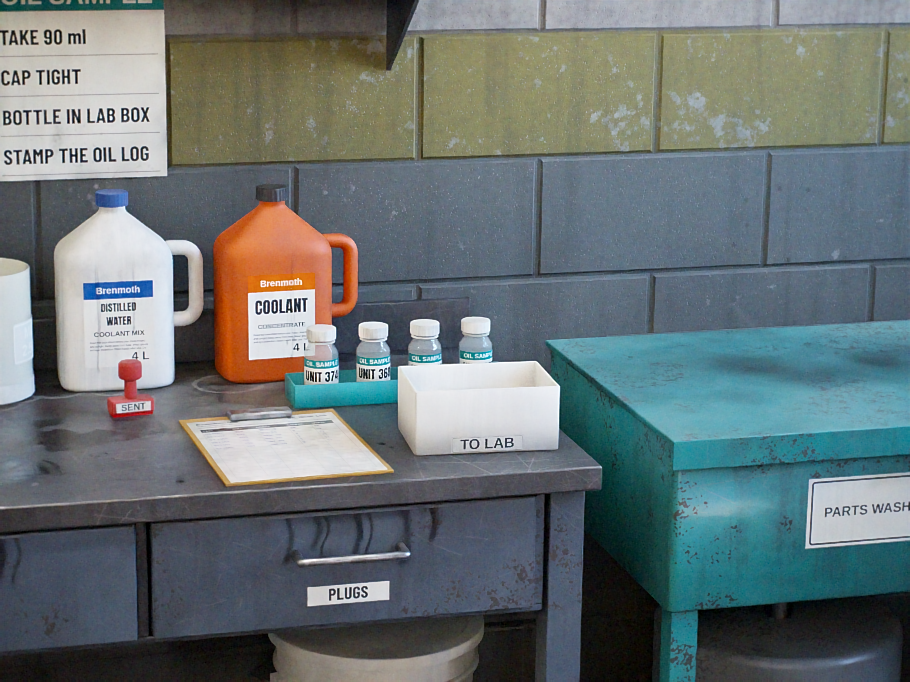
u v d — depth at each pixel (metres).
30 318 3.242
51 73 3.343
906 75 3.720
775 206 3.713
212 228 3.470
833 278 3.772
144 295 3.272
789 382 3.277
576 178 3.608
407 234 3.556
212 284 3.491
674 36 3.596
